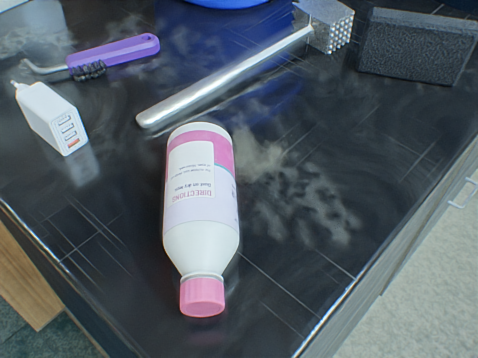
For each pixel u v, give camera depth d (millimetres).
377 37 455
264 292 326
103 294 326
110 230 362
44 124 389
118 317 315
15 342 1161
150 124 429
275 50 490
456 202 1455
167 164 351
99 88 478
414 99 467
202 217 301
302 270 339
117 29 552
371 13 447
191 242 297
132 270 339
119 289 329
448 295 1246
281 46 494
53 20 565
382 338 1168
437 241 1359
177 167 334
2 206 382
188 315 316
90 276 336
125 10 581
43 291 1108
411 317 1205
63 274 347
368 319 1201
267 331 309
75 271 338
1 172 402
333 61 510
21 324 1192
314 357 630
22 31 549
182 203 311
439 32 434
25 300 1074
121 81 486
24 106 400
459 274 1288
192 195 312
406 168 405
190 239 297
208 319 314
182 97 444
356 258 346
